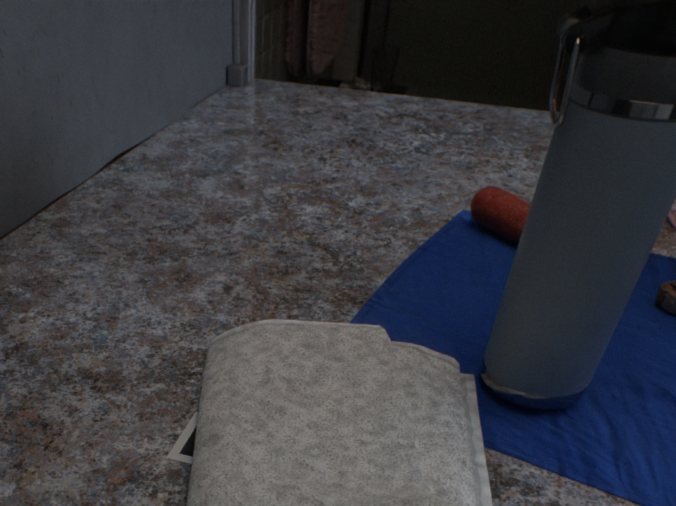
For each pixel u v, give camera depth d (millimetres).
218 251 679
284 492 380
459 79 2577
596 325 434
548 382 467
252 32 1082
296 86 1106
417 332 572
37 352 547
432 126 966
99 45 775
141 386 515
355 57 2604
